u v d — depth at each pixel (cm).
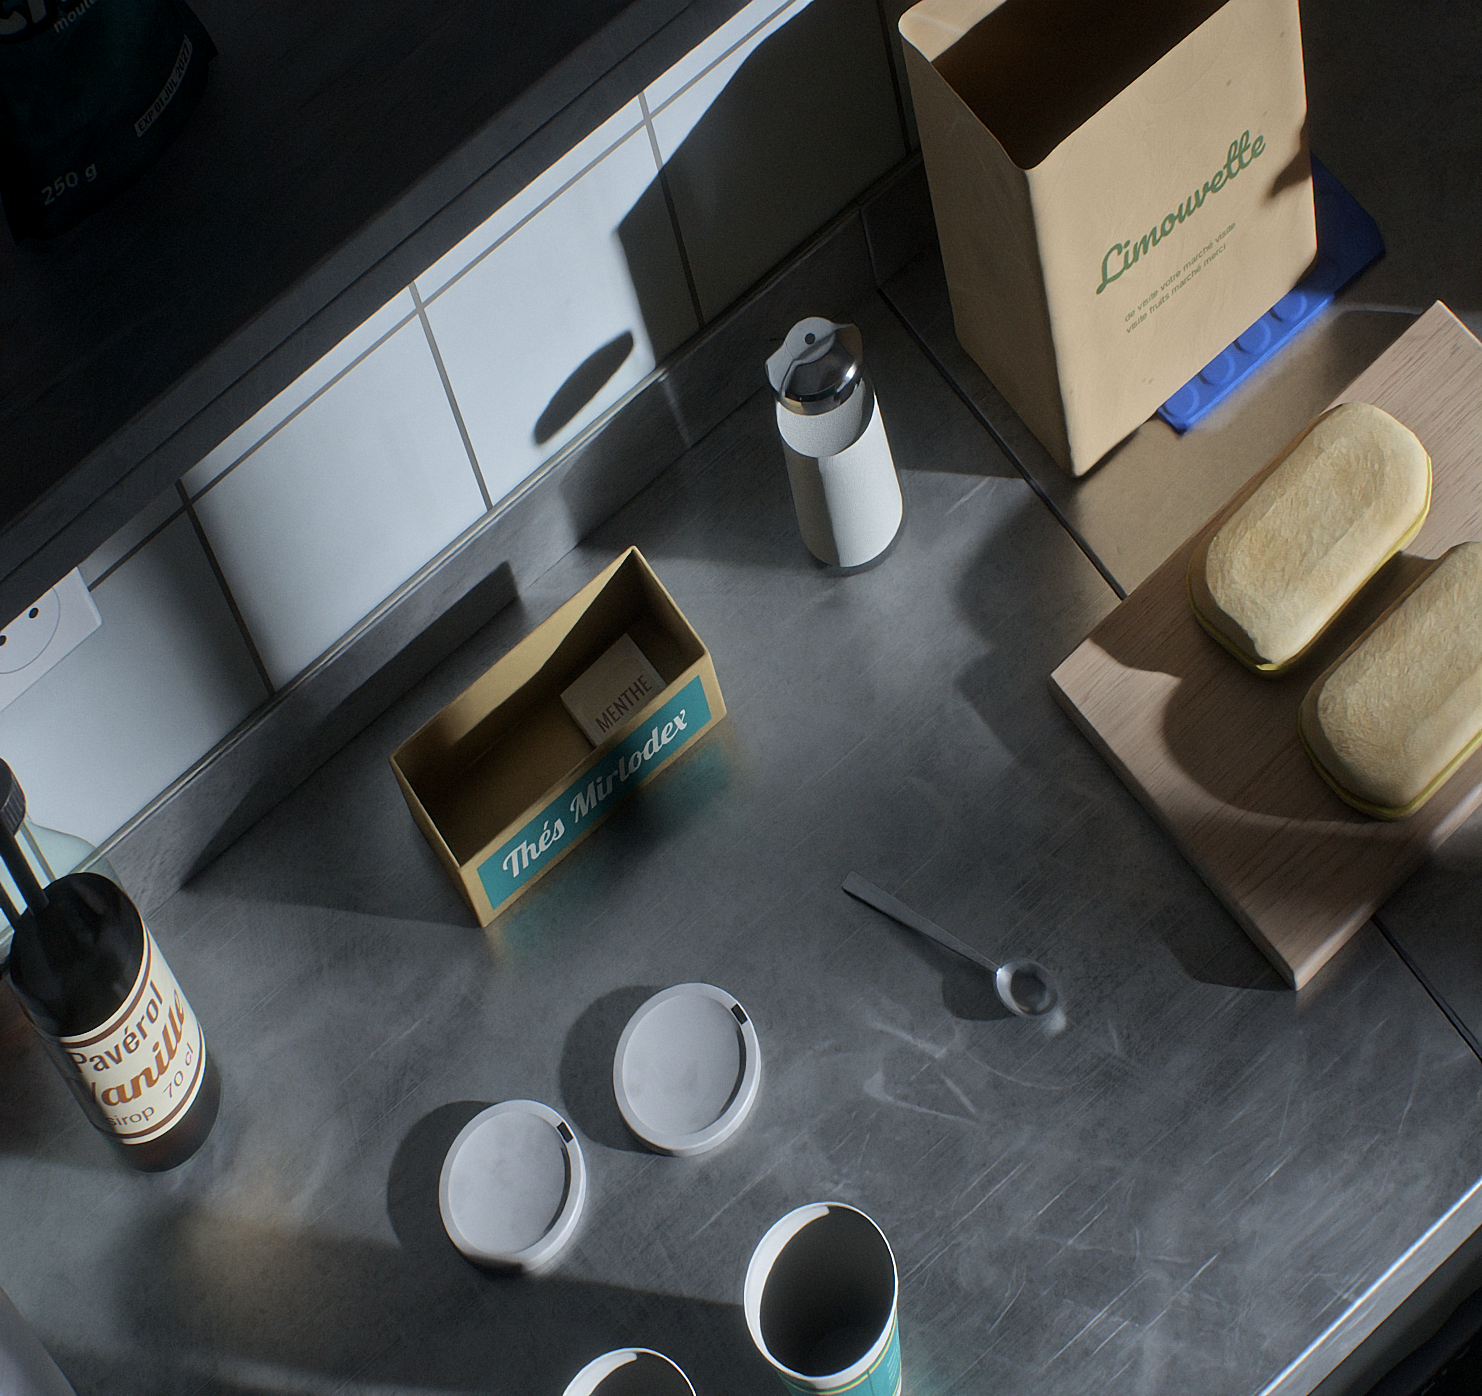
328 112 137.7
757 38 180.4
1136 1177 169.1
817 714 185.3
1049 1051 173.2
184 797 184.5
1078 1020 173.7
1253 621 178.0
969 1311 167.7
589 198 179.3
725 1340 169.6
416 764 185.1
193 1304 176.6
